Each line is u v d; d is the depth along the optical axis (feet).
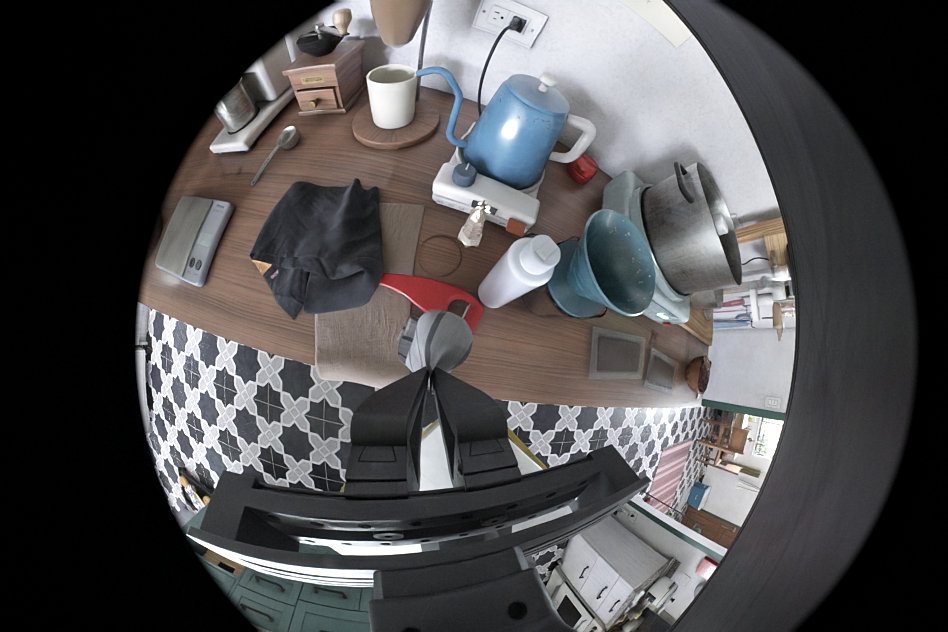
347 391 2.865
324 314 0.671
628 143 1.064
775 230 0.875
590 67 0.571
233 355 1.670
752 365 3.365
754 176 0.778
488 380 1.027
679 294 1.209
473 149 0.747
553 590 4.303
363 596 1.191
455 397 0.267
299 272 0.565
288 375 2.321
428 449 0.989
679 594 2.538
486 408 0.245
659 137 0.914
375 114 0.547
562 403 1.226
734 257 1.013
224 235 0.325
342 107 0.499
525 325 1.110
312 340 0.653
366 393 3.025
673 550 3.471
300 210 0.536
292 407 2.333
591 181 1.338
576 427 5.022
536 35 0.404
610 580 3.175
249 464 1.653
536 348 1.141
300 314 0.620
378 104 0.488
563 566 4.641
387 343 0.811
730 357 3.935
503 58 0.572
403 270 0.830
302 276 0.575
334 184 0.625
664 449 7.318
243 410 1.744
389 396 0.228
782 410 2.485
